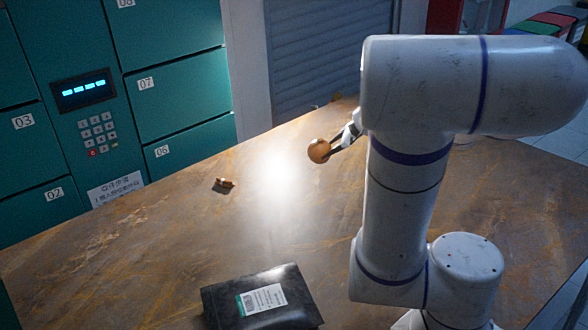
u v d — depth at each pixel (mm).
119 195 1893
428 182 715
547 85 545
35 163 1616
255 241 1518
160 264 1452
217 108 2020
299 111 3087
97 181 1804
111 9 1563
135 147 1848
